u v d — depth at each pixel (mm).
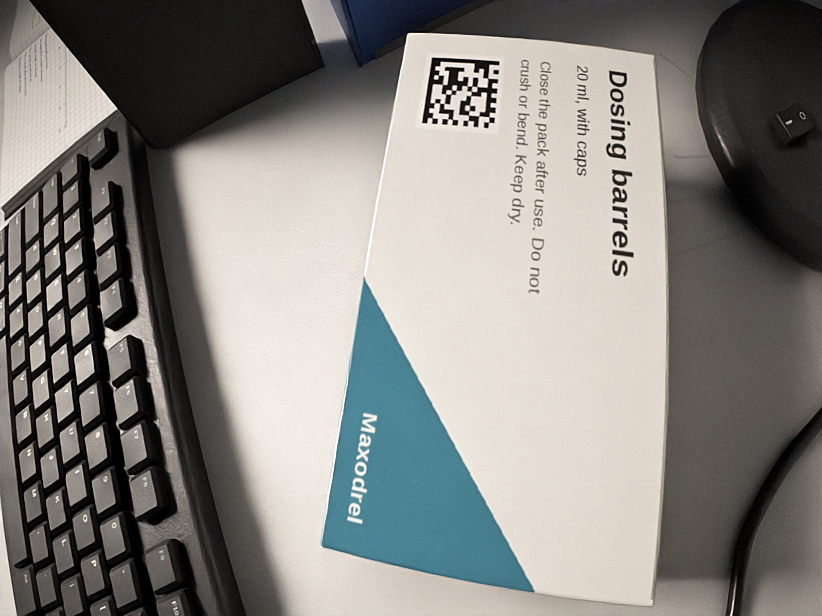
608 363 138
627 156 155
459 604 188
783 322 195
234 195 263
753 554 171
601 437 132
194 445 215
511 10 269
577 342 141
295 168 261
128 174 255
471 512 133
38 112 312
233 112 281
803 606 159
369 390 148
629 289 143
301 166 261
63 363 225
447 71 176
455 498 135
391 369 148
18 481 216
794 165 192
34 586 198
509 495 132
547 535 128
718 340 199
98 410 212
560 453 133
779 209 191
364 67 273
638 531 123
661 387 133
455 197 161
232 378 233
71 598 190
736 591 163
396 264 158
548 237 152
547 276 148
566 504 129
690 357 200
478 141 166
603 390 136
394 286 156
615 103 162
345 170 255
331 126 265
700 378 196
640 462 128
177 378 223
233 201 262
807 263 193
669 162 227
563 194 155
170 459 203
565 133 161
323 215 249
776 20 216
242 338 238
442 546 132
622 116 160
